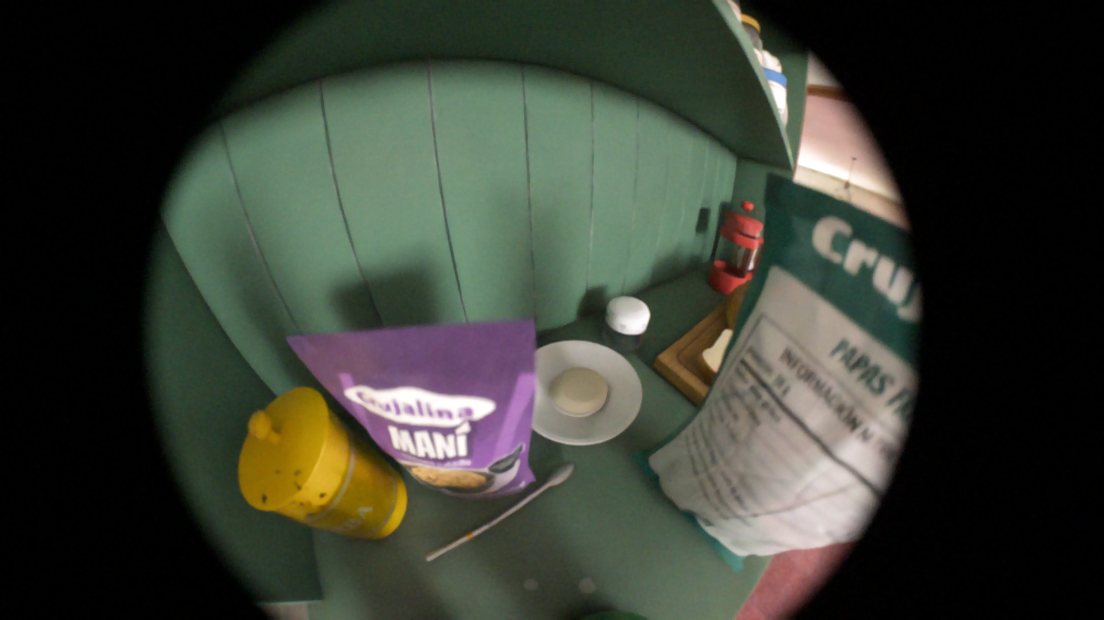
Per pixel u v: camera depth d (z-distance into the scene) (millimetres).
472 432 116
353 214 157
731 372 99
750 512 71
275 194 103
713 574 95
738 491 82
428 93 129
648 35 74
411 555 133
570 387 261
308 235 140
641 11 51
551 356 313
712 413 114
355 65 79
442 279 241
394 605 90
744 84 90
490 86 148
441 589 112
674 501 149
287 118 76
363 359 96
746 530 75
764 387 79
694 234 475
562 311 364
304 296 162
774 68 147
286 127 80
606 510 172
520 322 86
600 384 263
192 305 72
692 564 110
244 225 95
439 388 104
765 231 71
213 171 54
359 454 136
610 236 334
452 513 173
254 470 69
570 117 202
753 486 74
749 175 427
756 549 75
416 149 157
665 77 136
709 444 112
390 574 114
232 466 75
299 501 72
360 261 183
